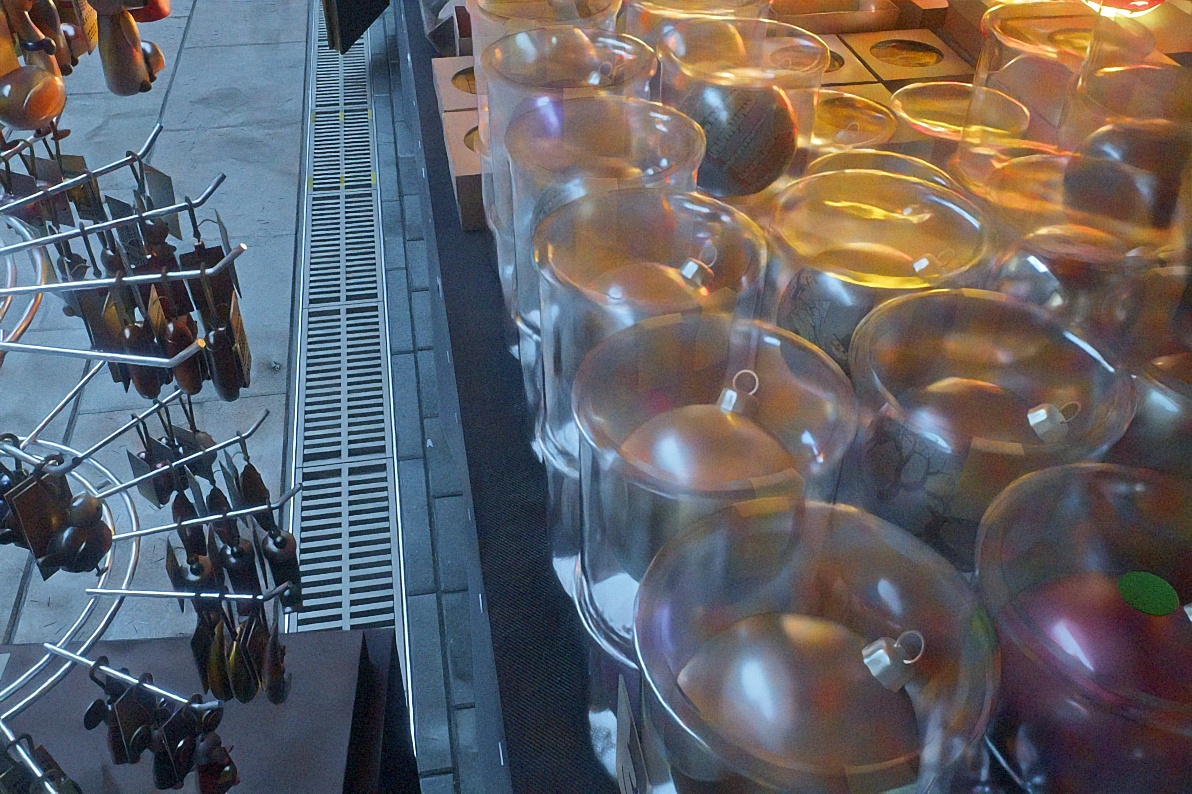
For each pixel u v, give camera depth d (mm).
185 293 472
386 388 2060
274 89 3133
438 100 863
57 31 334
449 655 1579
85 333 2186
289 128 2932
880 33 944
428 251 1630
